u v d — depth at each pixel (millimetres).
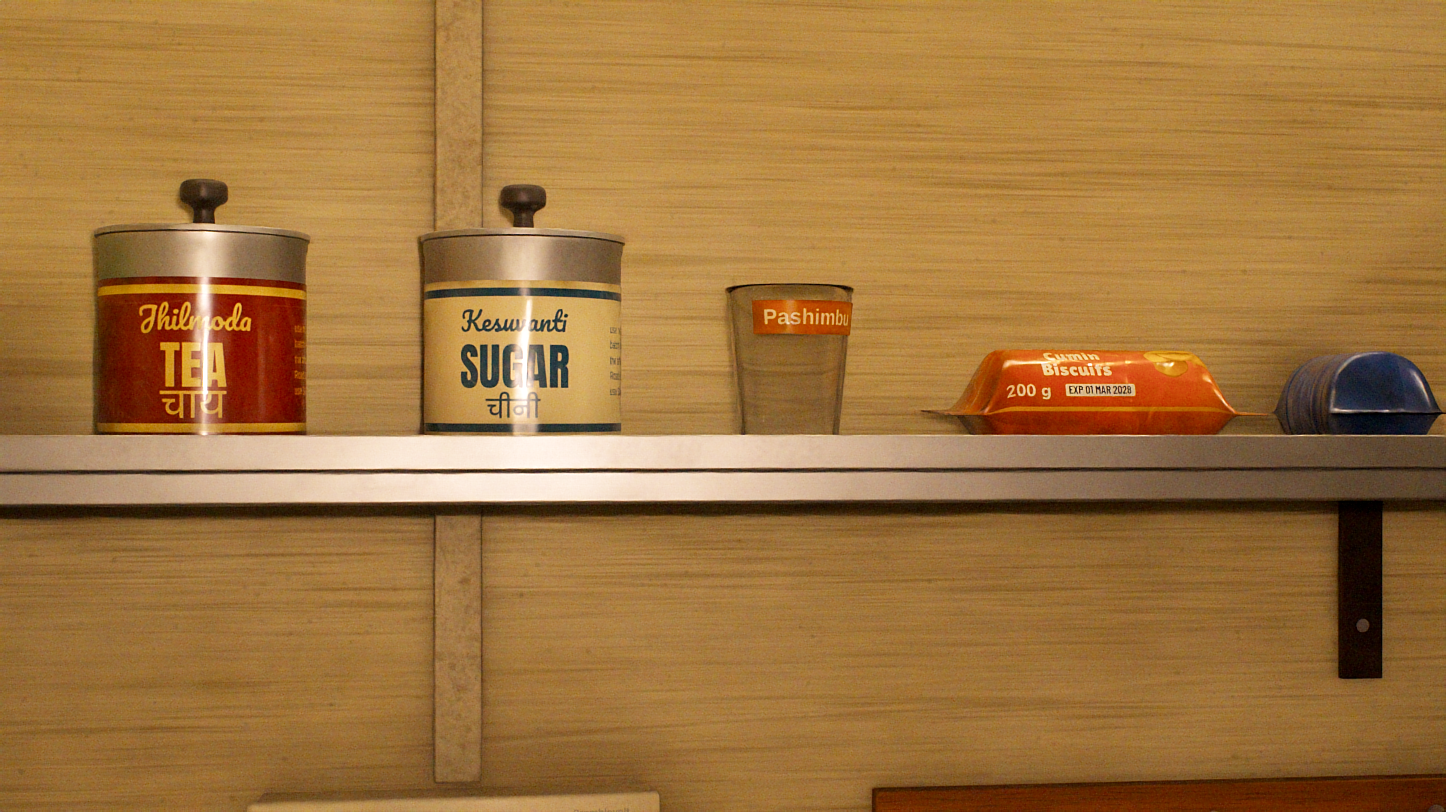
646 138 939
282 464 734
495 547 929
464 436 744
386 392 922
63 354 902
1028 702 964
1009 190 963
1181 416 847
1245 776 979
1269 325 981
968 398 859
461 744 917
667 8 940
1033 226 965
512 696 930
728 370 944
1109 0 970
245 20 913
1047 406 834
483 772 928
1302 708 983
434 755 916
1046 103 966
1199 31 976
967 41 960
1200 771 976
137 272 781
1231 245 978
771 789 947
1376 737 989
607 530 936
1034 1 965
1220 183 978
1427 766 992
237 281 786
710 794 942
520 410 796
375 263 921
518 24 930
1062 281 967
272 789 914
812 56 950
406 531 923
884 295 954
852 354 952
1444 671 994
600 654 935
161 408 778
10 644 899
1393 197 990
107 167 905
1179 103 975
